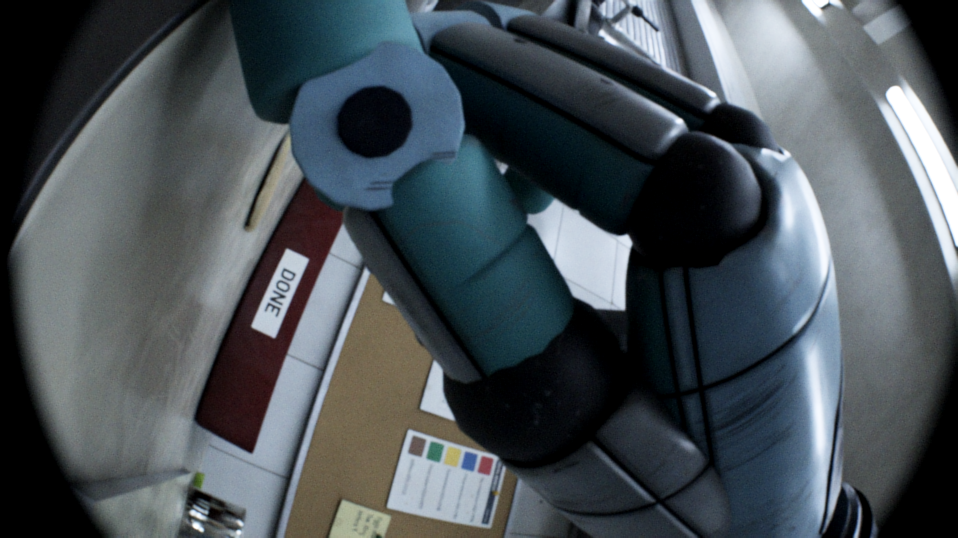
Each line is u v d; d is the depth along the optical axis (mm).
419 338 56
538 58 59
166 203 69
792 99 2688
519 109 58
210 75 60
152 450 120
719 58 1949
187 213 86
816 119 2413
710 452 52
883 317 1540
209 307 170
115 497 57
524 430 52
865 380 1503
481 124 62
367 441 654
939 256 1283
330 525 562
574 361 52
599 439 52
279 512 540
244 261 230
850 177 2024
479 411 54
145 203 58
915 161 1380
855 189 1966
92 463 55
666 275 51
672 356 52
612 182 53
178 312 113
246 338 279
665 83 68
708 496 52
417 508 648
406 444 684
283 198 282
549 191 63
